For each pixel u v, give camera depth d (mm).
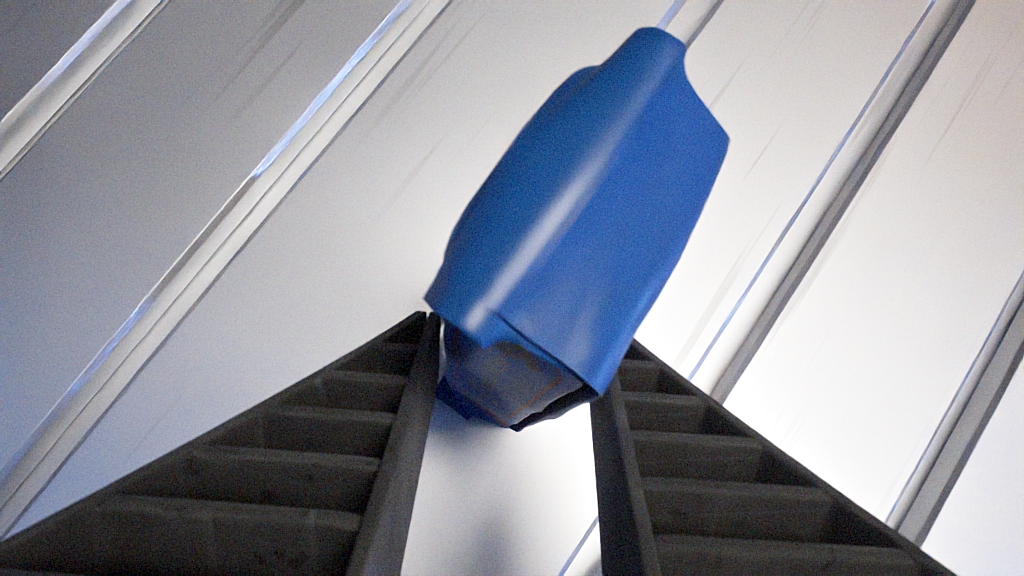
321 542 80
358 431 99
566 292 78
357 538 76
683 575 80
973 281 202
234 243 202
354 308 189
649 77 81
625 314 80
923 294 200
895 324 198
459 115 202
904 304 199
